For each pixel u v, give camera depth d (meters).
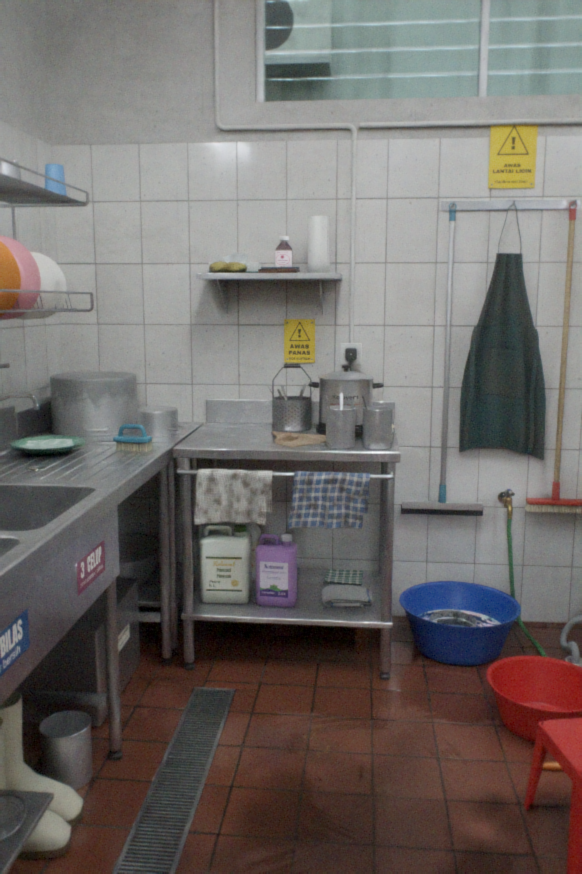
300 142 3.076
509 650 3.037
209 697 2.674
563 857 1.908
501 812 2.074
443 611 3.137
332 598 2.906
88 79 3.117
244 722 2.514
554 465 3.144
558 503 3.136
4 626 1.493
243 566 2.904
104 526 2.065
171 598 2.945
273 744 2.391
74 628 2.419
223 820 2.042
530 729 2.376
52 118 3.156
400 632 3.201
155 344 3.269
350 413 2.690
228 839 1.968
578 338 3.095
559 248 3.046
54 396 2.989
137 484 2.341
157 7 3.045
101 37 3.085
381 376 3.197
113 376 3.018
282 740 2.412
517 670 2.639
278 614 2.835
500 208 3.035
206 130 3.104
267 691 2.716
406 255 3.107
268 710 2.589
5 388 2.805
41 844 1.886
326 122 3.054
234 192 3.133
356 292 3.151
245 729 2.473
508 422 3.138
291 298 3.181
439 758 2.321
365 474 2.595
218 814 2.063
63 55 3.111
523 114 2.978
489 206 3.038
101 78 3.111
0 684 1.481
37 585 1.643
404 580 3.332
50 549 1.693
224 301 3.133
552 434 3.167
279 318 3.199
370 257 3.123
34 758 2.316
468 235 3.071
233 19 3.025
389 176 3.064
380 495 3.220
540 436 3.110
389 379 3.196
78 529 1.859
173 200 3.163
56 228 3.229
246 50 3.039
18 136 2.873
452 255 3.035
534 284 3.077
